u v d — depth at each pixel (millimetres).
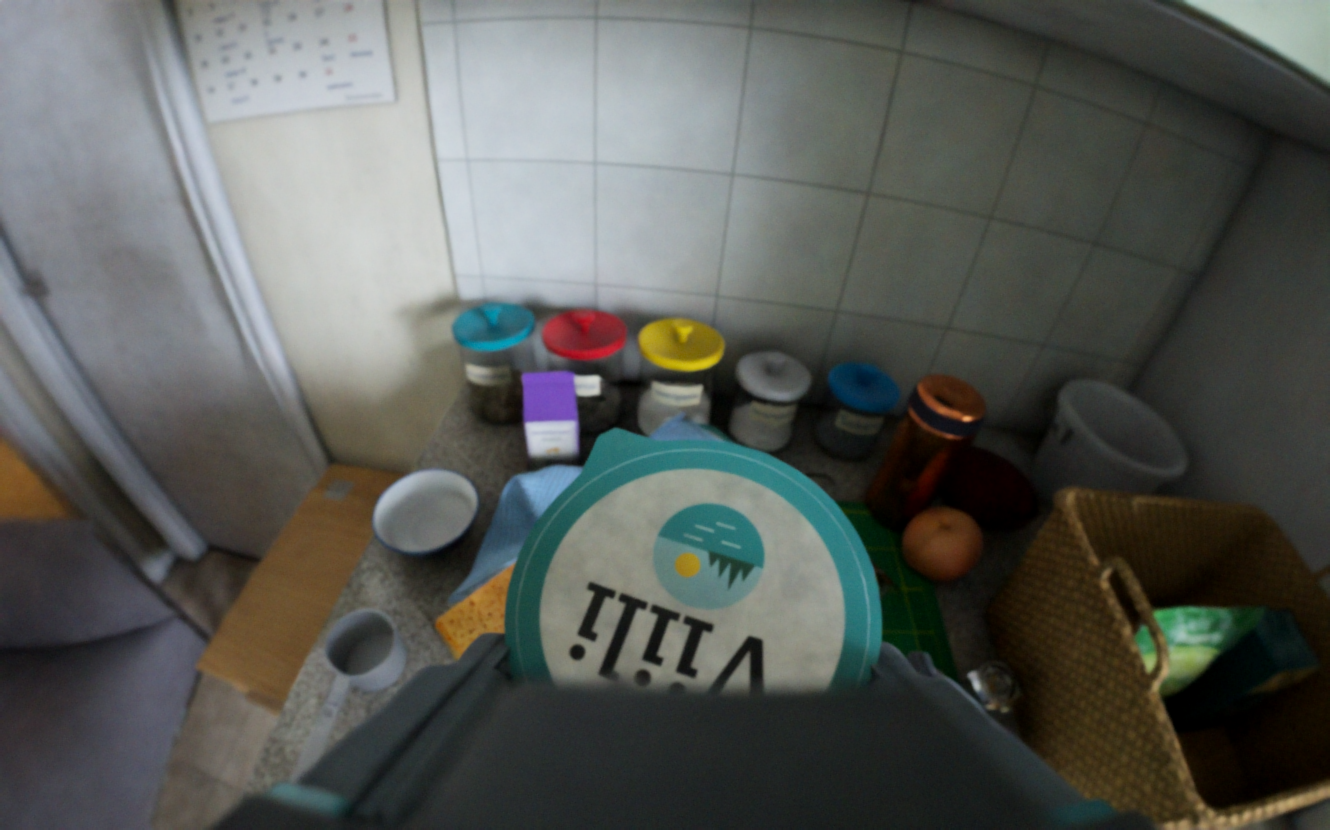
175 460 1123
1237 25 138
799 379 597
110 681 673
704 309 636
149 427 1045
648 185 540
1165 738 219
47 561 615
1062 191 475
